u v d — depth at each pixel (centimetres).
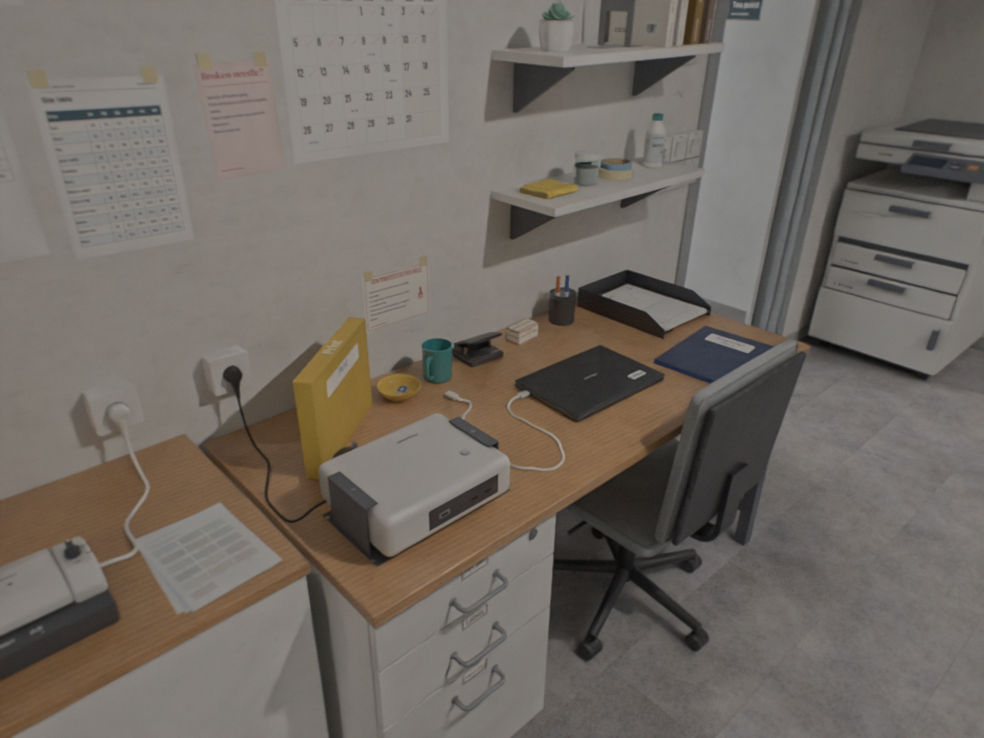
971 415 312.7
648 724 180.1
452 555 127.0
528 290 215.5
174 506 132.4
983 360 358.9
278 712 129.5
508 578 142.0
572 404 169.1
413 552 127.6
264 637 120.4
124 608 111.0
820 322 360.1
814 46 300.2
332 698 148.3
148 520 128.9
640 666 195.2
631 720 181.0
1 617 100.5
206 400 155.7
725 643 202.4
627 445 158.3
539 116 192.7
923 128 319.3
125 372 141.6
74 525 127.7
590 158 190.9
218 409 158.4
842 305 349.3
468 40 168.4
